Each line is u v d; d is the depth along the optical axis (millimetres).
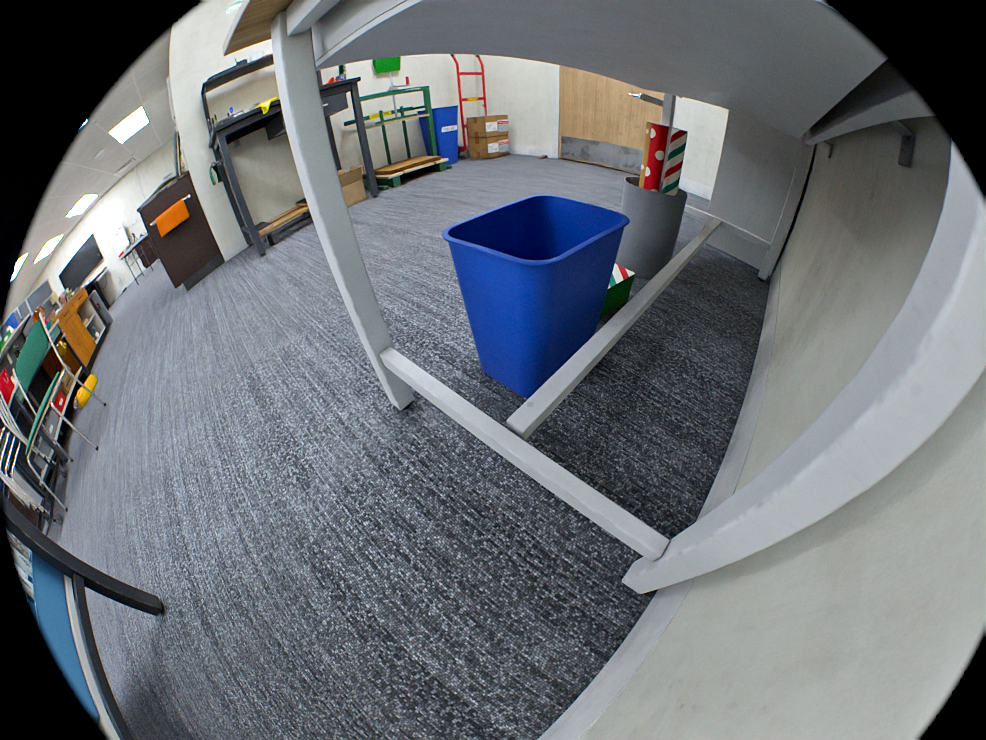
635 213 785
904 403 60
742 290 938
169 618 328
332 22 102
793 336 461
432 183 1780
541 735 307
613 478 551
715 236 1115
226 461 581
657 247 837
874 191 146
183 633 319
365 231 1300
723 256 1101
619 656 367
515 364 584
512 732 312
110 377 919
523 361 562
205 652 312
